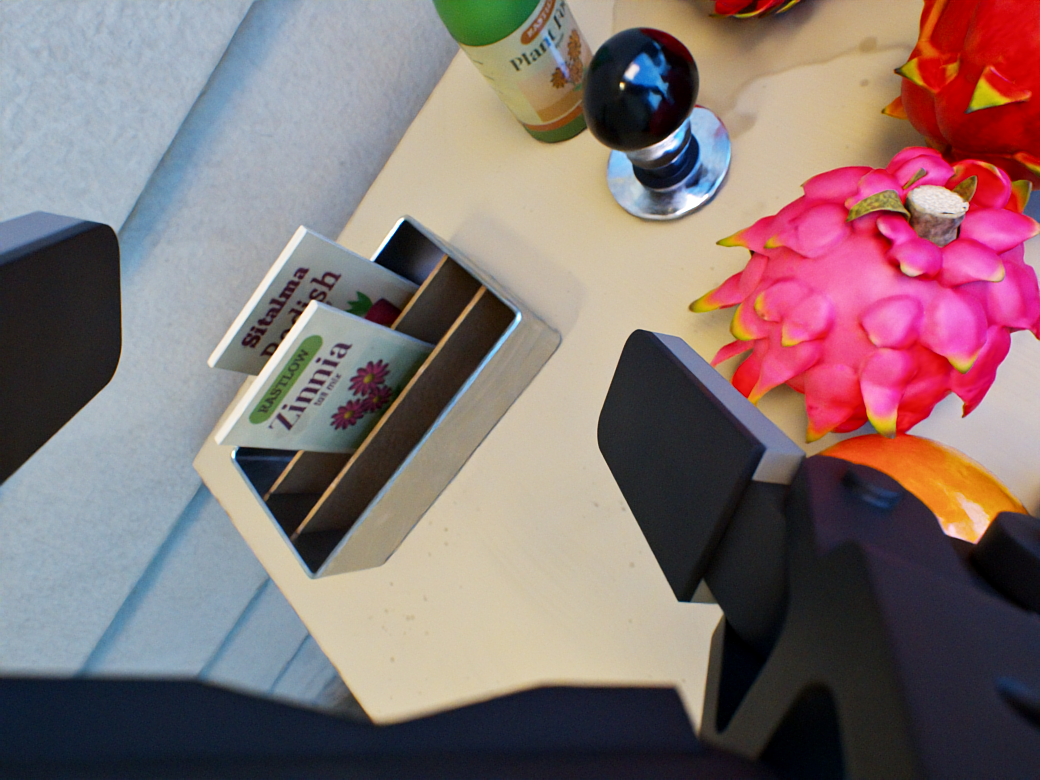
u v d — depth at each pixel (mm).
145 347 386
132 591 515
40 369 61
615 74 229
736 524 63
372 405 320
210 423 458
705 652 267
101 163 304
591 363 314
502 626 311
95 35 273
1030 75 169
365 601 351
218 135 342
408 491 309
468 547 327
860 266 181
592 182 331
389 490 293
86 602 477
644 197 304
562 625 297
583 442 309
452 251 299
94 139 296
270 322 276
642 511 80
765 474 61
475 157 370
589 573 296
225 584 598
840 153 277
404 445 341
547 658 298
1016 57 169
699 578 67
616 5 344
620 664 282
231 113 340
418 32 389
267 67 339
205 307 399
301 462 337
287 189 390
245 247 393
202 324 404
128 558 480
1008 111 180
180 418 436
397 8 370
